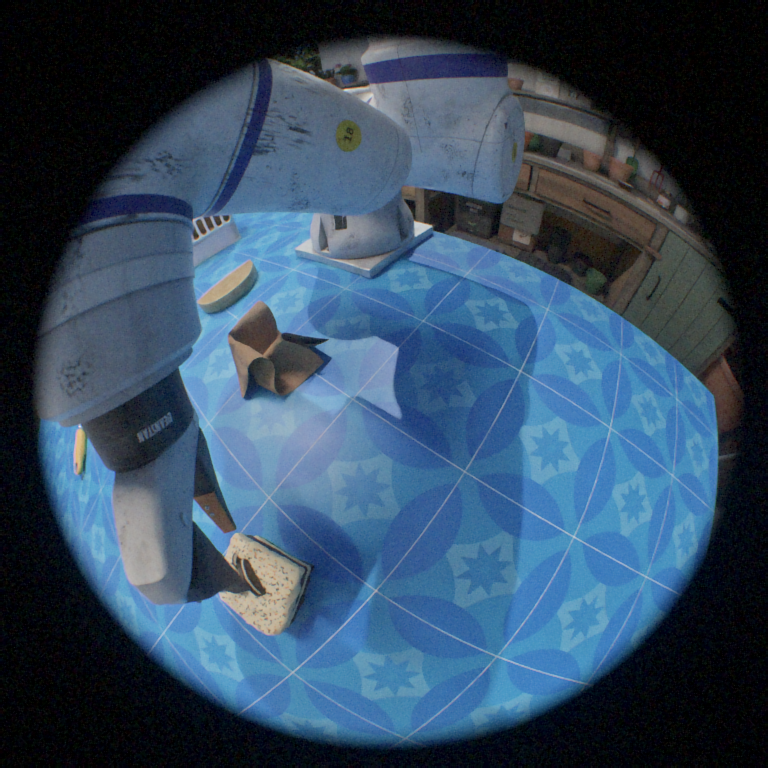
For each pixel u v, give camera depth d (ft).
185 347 0.255
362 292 1.251
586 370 0.928
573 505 0.679
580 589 0.525
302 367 1.010
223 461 0.863
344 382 0.992
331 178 0.367
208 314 1.343
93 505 0.735
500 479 0.763
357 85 2.946
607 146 1.841
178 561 0.193
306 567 0.610
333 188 0.399
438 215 5.617
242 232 2.001
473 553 0.658
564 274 3.718
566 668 0.368
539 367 0.955
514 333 1.050
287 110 0.195
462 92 0.396
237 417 0.955
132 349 0.173
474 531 0.692
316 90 0.202
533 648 0.451
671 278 1.799
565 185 2.083
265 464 0.850
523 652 0.451
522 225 3.931
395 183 0.489
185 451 0.356
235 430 0.926
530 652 0.445
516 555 0.634
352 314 1.175
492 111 0.439
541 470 0.758
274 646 0.514
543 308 1.121
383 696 0.416
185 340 0.251
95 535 0.644
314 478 0.817
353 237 1.214
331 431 0.897
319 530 0.730
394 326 1.114
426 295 1.202
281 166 0.275
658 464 0.669
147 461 0.237
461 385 0.944
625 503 0.635
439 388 0.946
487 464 0.793
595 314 1.092
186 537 0.237
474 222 4.456
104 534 0.658
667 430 0.728
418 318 1.127
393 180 0.475
